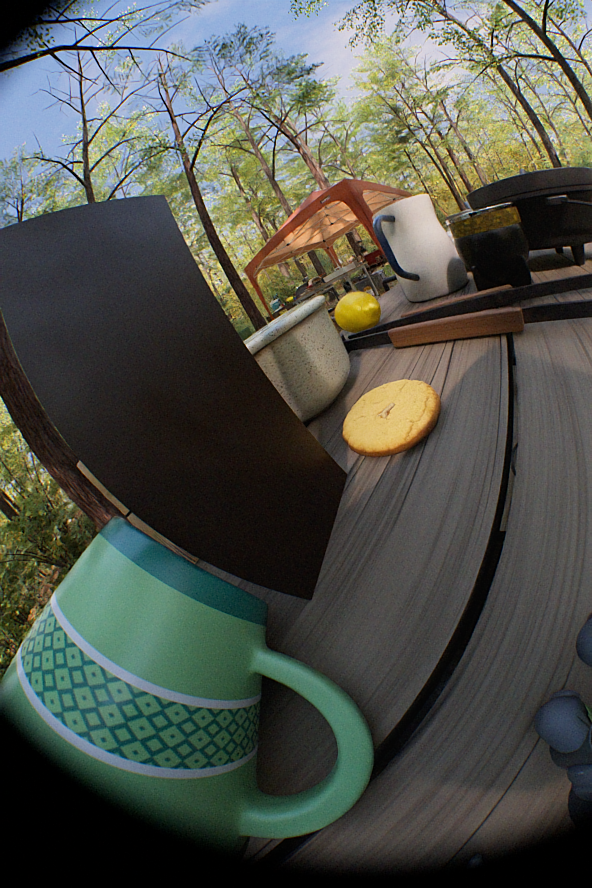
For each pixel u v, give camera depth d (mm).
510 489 429
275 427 87
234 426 70
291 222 2864
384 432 124
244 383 79
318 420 188
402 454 118
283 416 93
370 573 70
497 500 73
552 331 132
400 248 290
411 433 115
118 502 73
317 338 160
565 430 76
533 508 61
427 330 192
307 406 165
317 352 160
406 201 240
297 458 93
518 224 152
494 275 195
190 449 52
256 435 77
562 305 118
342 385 187
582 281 135
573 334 117
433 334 191
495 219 151
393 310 360
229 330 77
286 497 80
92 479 61
